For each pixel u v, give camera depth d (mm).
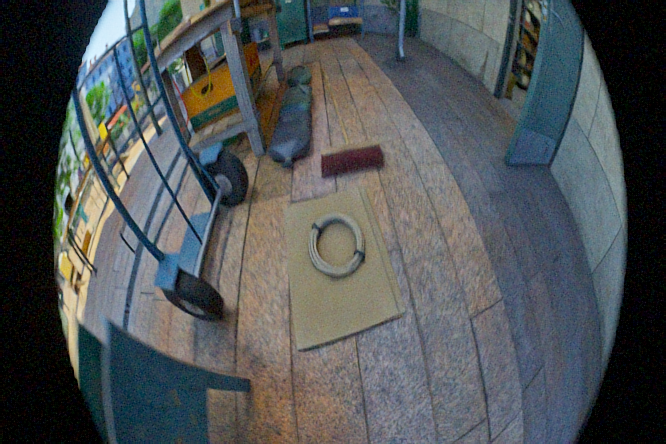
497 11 948
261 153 996
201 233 764
